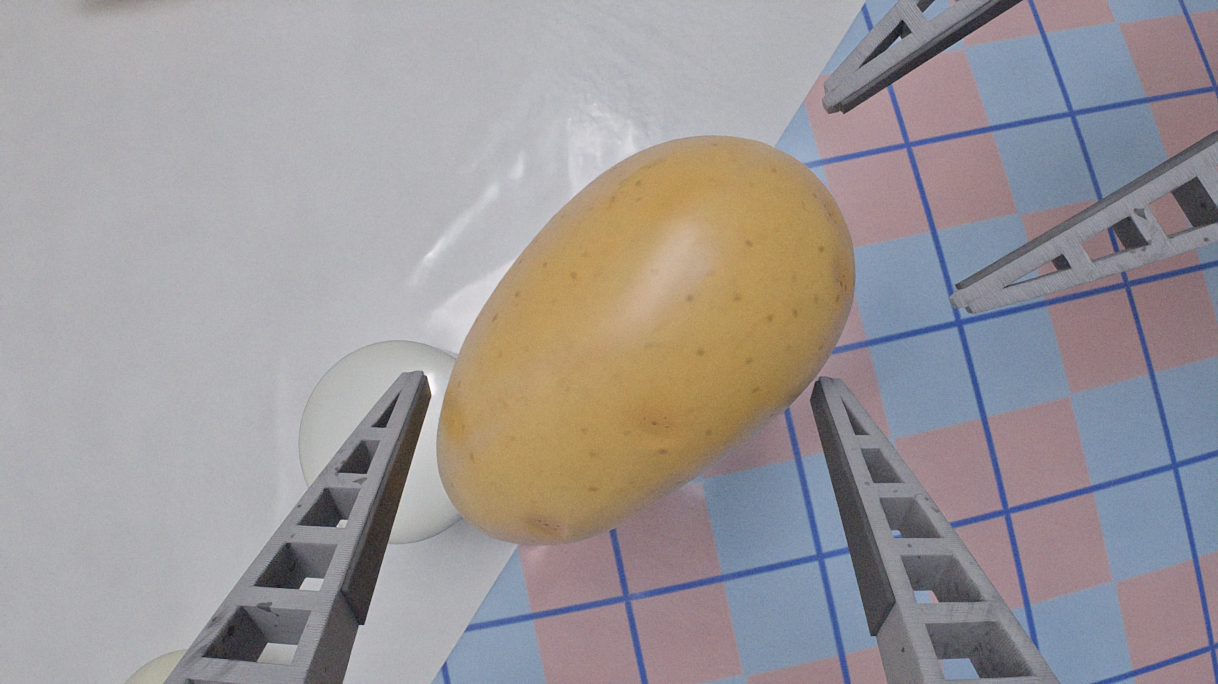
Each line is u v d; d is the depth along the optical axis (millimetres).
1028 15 254
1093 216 97
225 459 251
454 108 262
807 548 236
